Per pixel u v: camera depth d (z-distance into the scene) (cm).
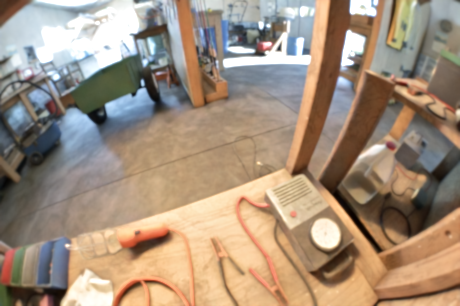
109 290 28.3
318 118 39.9
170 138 105.8
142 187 77.2
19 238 44.1
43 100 181.4
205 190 74.6
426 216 37.5
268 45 288.6
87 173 86.7
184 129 112.2
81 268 31.6
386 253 32.8
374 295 23.2
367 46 117.3
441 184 42.8
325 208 38.8
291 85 166.0
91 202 70.1
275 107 127.8
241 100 139.8
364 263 30.4
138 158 93.6
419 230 34.9
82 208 67.0
